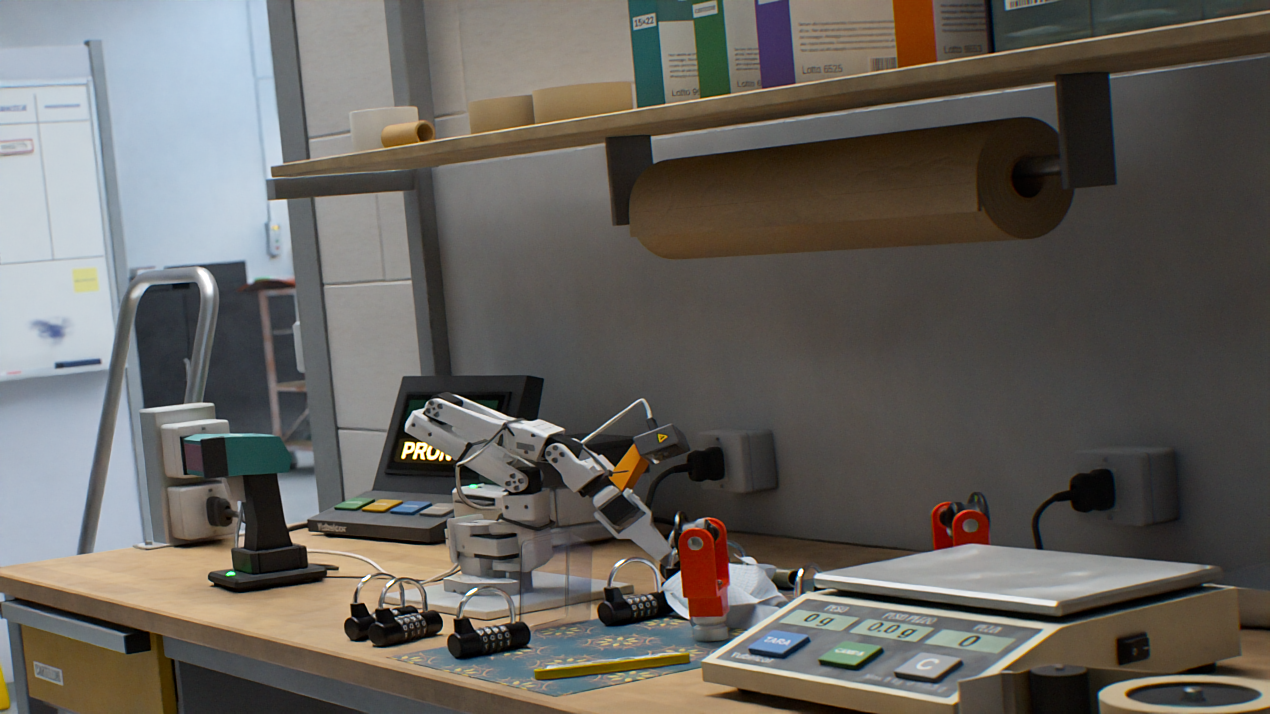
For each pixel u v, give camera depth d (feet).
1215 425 6.459
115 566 8.876
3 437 19.799
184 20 44.706
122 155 44.153
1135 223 6.608
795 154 7.233
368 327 10.766
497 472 7.182
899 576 5.589
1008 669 4.958
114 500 20.338
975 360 7.237
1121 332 6.708
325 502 11.344
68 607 8.365
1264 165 6.199
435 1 9.876
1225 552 6.490
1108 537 6.859
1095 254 6.754
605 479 7.062
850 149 7.002
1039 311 6.975
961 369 7.296
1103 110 6.368
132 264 44.336
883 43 6.935
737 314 8.233
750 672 5.425
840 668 5.243
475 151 8.439
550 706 5.635
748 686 5.438
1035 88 6.867
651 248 7.932
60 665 8.711
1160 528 6.682
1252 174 6.236
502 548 7.239
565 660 6.168
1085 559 5.615
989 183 6.497
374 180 9.800
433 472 9.241
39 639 8.869
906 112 7.353
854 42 6.881
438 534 8.734
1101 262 6.738
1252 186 6.242
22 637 9.046
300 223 11.173
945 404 7.380
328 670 6.639
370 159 8.783
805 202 7.108
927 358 7.423
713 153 8.227
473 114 8.435
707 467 8.129
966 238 6.700
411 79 9.843
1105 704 4.492
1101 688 4.815
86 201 20.068
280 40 11.096
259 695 8.047
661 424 8.718
